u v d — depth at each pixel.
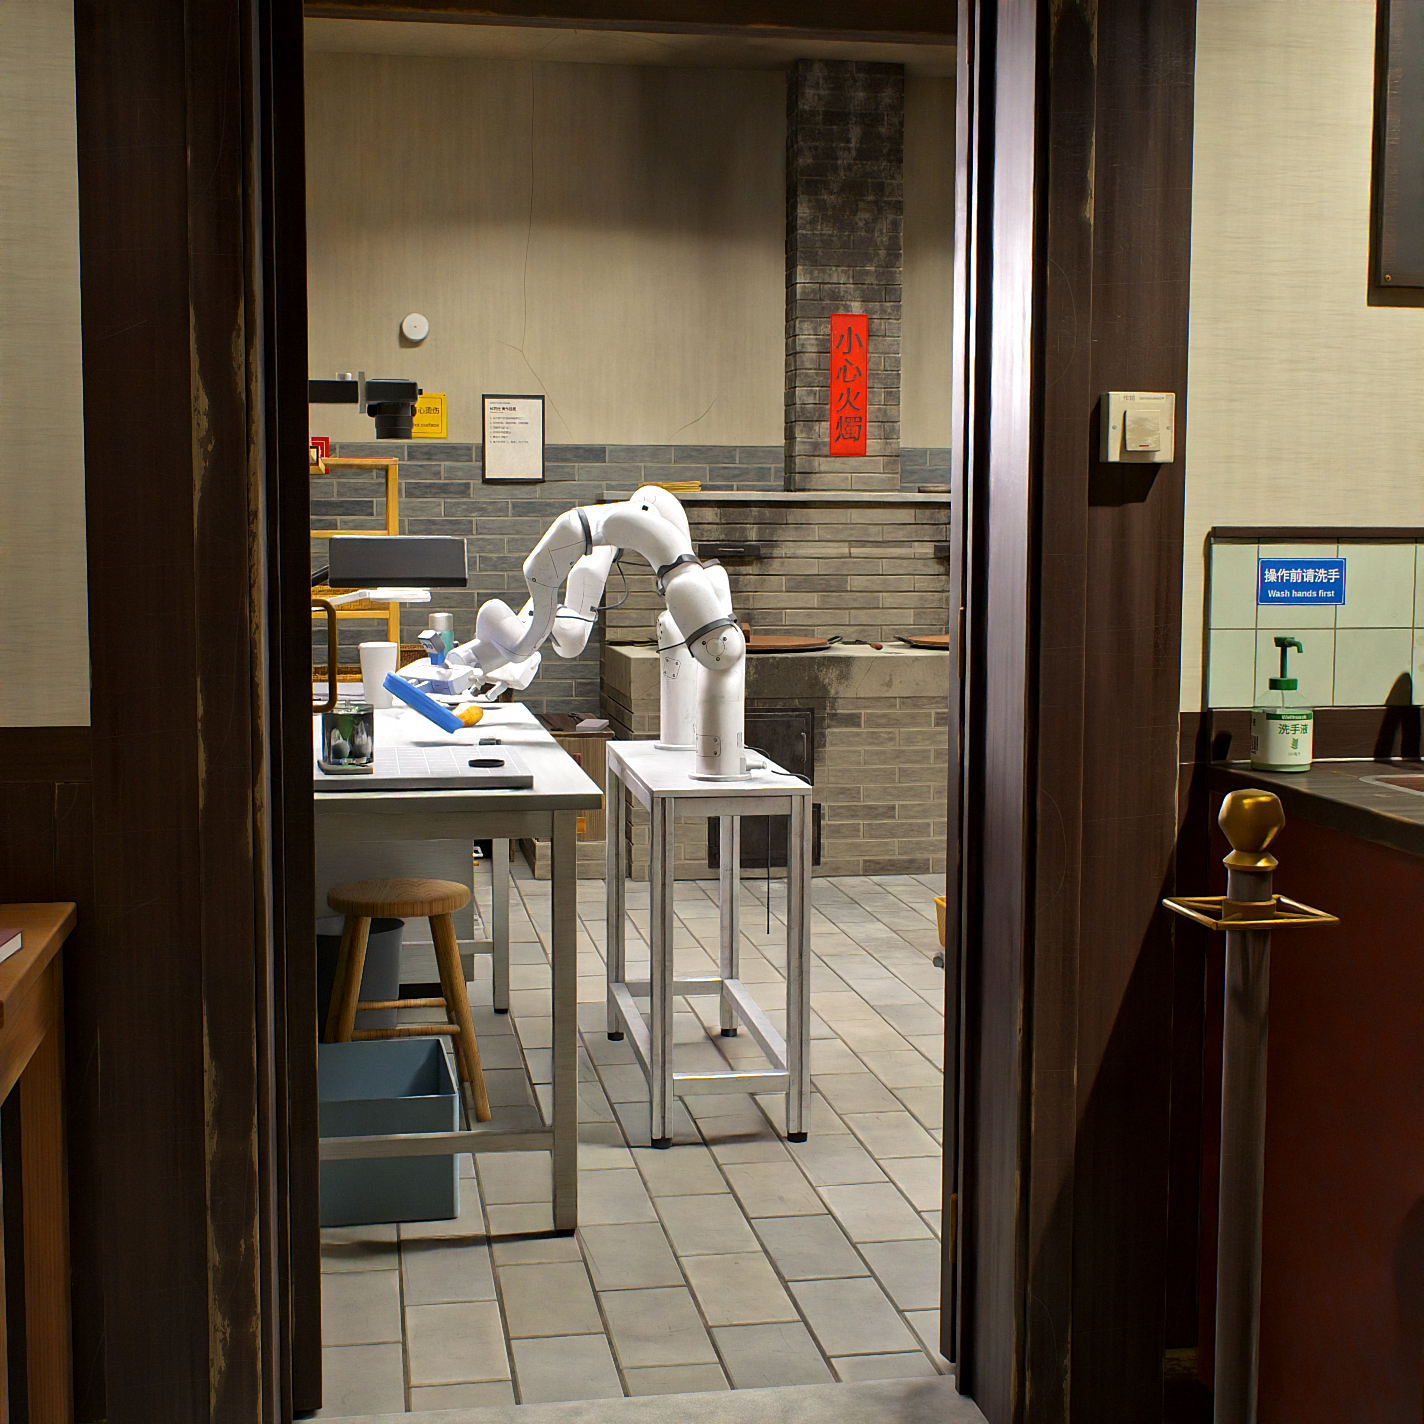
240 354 2.331
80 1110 2.389
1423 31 2.533
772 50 7.316
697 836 6.877
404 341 7.500
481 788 3.391
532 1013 5.007
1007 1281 2.634
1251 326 2.548
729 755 3.992
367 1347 2.972
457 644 4.179
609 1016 4.734
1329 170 2.548
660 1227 3.486
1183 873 2.597
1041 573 2.516
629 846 6.910
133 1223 2.408
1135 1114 2.611
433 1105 3.496
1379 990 2.168
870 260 7.545
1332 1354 2.283
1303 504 2.580
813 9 6.341
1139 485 2.538
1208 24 2.505
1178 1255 2.642
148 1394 2.428
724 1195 3.653
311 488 7.489
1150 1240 2.630
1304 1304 2.350
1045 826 2.545
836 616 7.642
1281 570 2.572
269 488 2.544
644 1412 2.746
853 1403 2.776
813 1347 2.979
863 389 7.580
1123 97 2.492
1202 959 2.614
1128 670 2.557
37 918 2.264
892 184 7.535
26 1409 2.409
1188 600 2.566
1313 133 2.540
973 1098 2.772
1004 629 2.615
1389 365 2.584
